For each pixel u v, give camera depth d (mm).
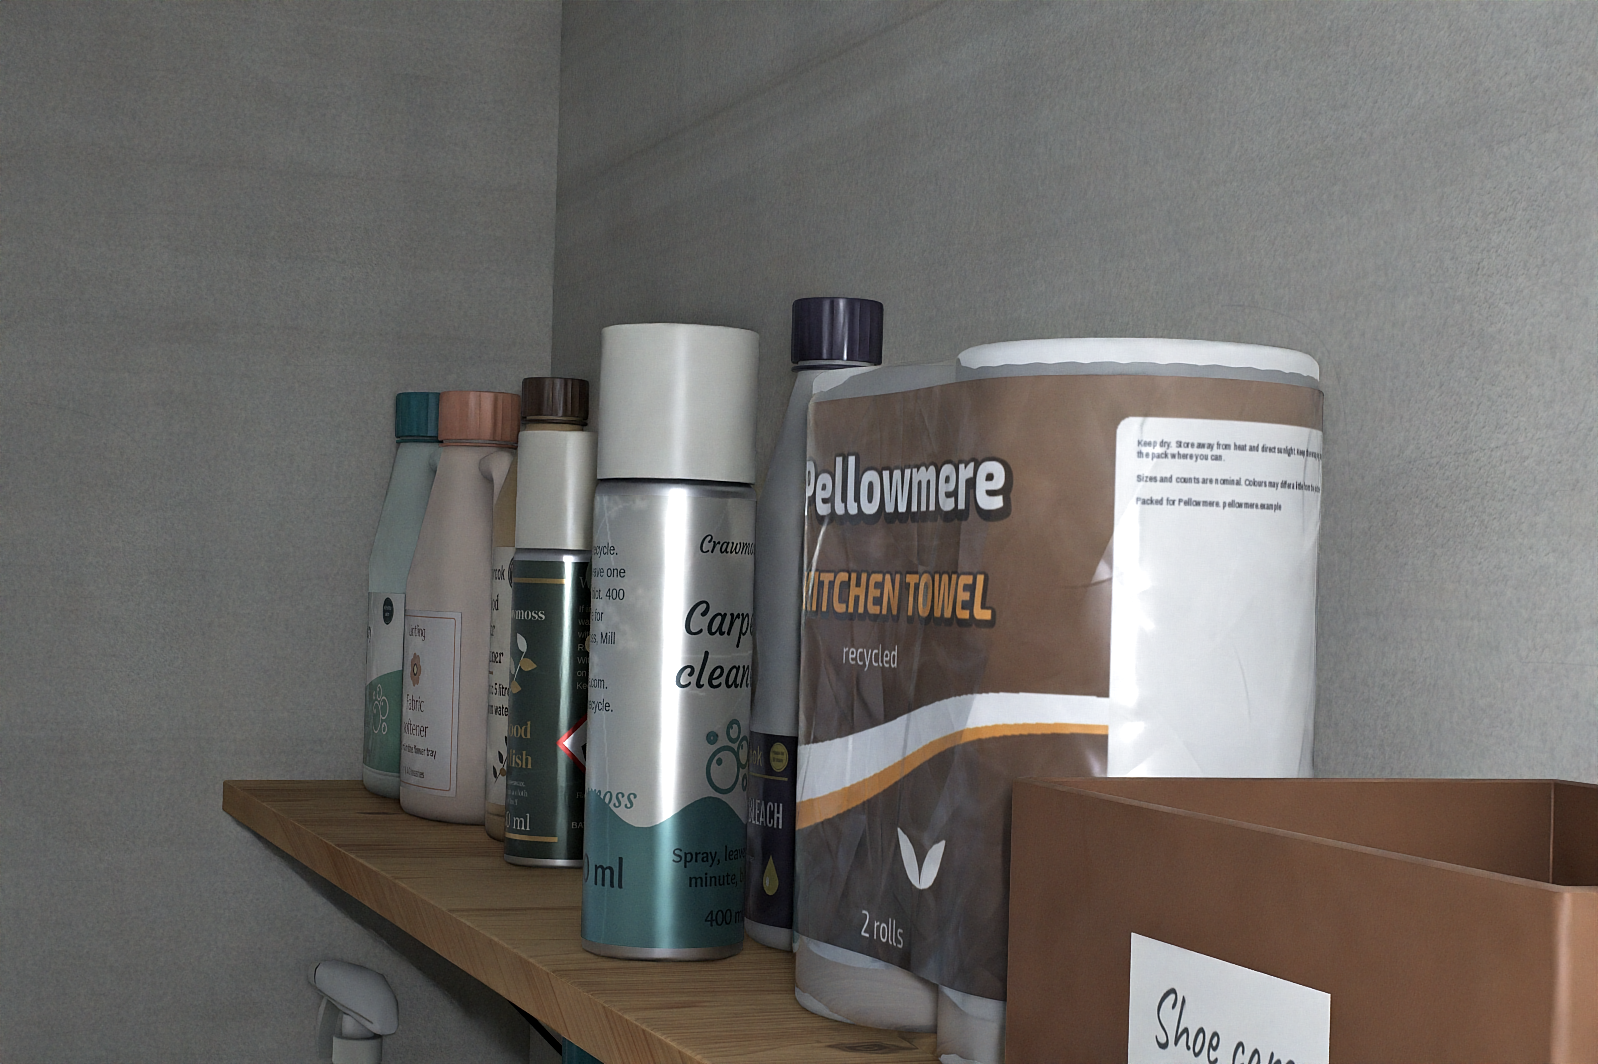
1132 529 734
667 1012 871
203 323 1818
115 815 1794
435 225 1878
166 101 1809
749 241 1494
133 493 1800
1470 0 832
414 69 1873
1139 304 1039
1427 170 851
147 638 1802
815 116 1398
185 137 1814
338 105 1853
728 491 996
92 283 1790
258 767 1830
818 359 1038
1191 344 738
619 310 1743
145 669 1802
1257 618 742
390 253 1866
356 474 1856
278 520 1836
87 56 1790
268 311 1834
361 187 1859
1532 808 715
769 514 1035
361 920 1856
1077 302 1091
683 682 986
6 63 1770
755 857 1035
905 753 809
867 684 838
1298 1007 521
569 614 1295
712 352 992
